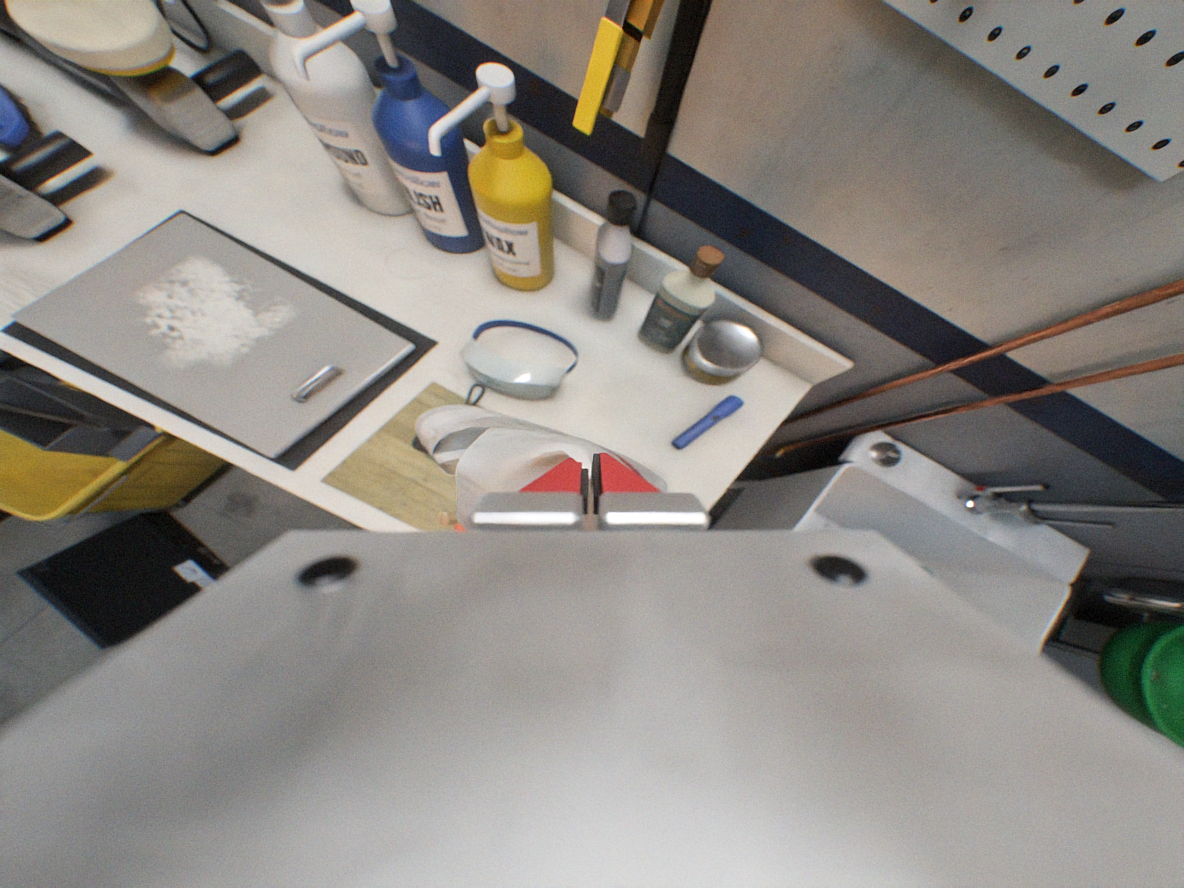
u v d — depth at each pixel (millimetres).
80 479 1089
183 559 1136
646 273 548
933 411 557
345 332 492
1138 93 214
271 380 471
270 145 533
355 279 524
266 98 541
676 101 345
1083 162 258
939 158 292
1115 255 295
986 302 376
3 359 1775
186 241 479
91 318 451
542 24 337
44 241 473
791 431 834
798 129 318
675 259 523
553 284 566
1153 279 298
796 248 420
